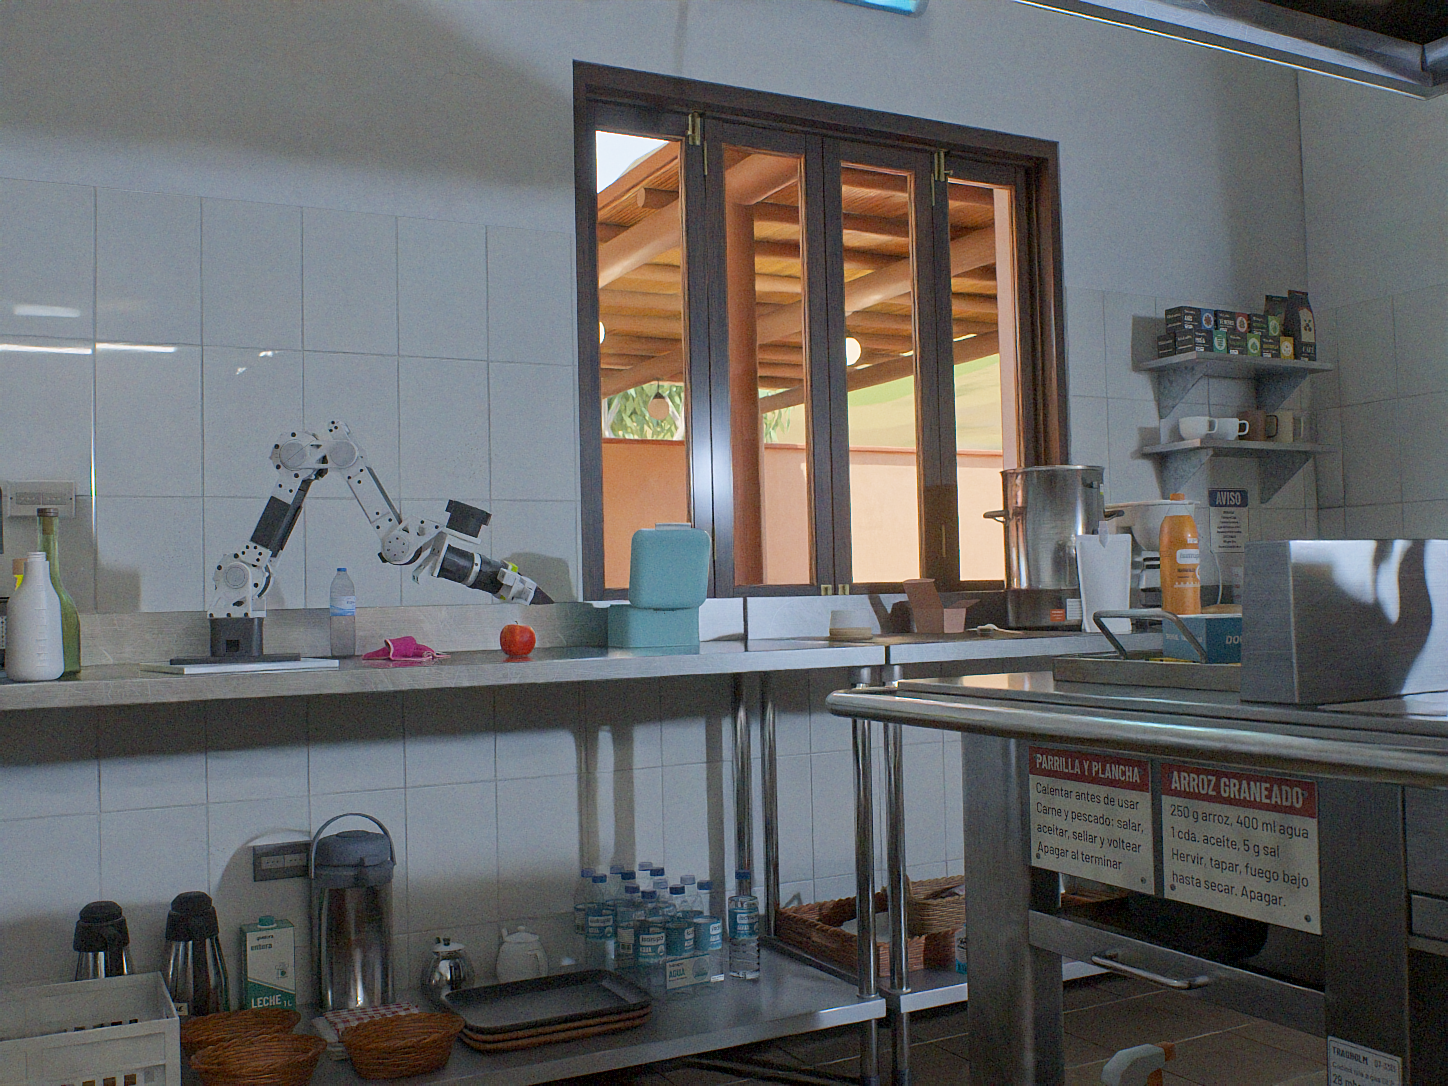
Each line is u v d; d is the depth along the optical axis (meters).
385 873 2.617
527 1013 2.567
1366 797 1.111
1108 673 1.502
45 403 2.626
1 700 2.015
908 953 2.908
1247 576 1.232
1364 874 1.112
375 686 2.272
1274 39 2.160
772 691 3.242
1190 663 1.399
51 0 2.660
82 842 2.624
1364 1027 1.111
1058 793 1.449
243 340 2.802
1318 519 4.251
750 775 3.300
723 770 3.267
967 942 1.583
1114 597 3.194
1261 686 1.219
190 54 2.778
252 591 2.335
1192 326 3.817
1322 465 4.236
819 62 3.480
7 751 2.571
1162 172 4.016
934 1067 2.891
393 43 2.974
